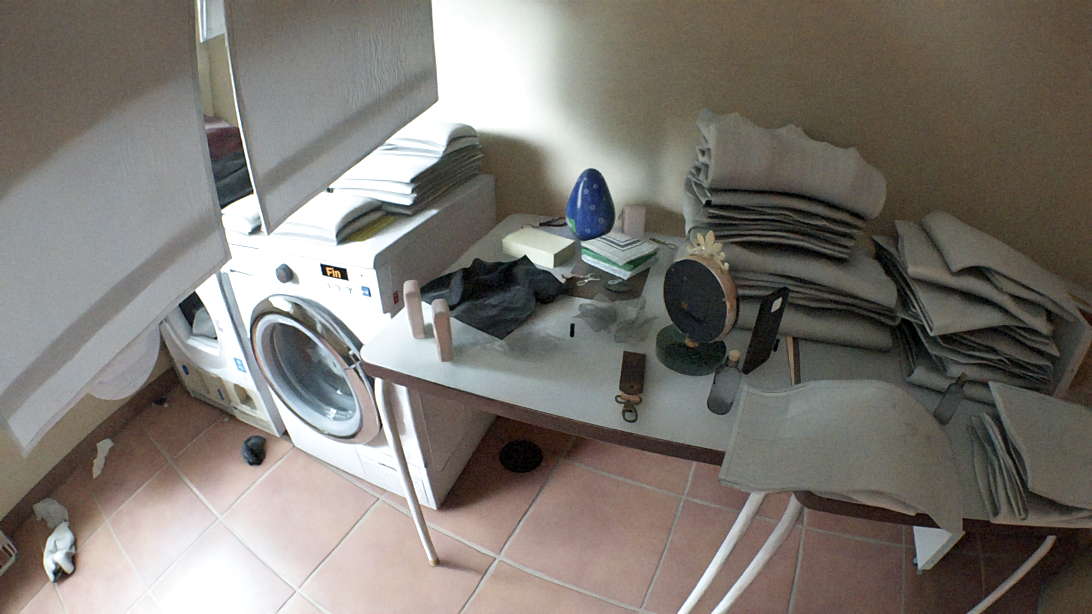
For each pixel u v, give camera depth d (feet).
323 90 2.408
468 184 3.934
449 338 2.381
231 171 3.825
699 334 2.372
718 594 3.464
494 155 4.248
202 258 2.036
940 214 2.420
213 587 3.125
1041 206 2.304
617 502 4.454
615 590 3.600
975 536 3.189
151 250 1.737
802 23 2.722
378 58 2.692
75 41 0.921
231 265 3.409
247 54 1.851
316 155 2.533
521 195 4.368
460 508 4.376
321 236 2.914
